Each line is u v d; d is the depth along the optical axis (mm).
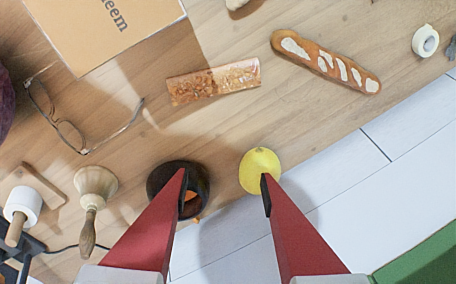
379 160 523
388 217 444
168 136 484
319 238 122
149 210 132
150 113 451
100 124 441
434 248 364
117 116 440
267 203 150
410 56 498
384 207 459
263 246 528
